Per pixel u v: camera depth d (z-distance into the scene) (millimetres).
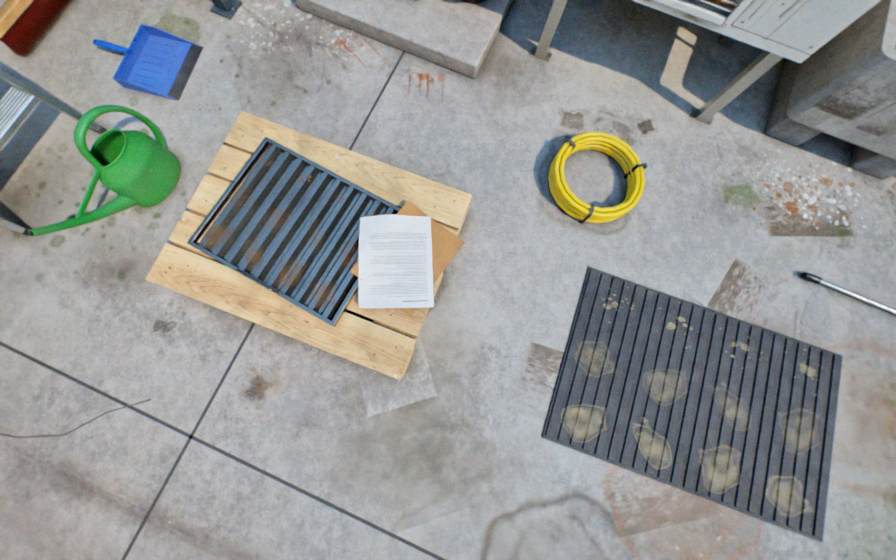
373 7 1387
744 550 1089
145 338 1170
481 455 1124
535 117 1384
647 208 1317
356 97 1381
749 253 1292
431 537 1073
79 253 1223
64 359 1149
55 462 1086
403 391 1158
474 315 1216
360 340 1047
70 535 1047
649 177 1344
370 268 1065
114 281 1206
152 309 1190
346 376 1163
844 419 1179
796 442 1154
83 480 1078
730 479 1120
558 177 1246
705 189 1340
